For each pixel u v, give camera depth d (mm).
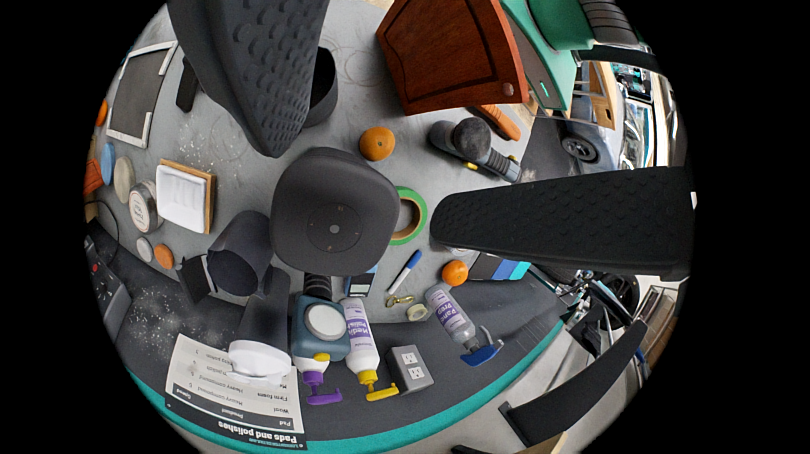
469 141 208
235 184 217
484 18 65
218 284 158
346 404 208
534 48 176
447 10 82
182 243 202
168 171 125
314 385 181
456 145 218
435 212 88
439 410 233
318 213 130
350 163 127
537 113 1458
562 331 644
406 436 163
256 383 118
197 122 153
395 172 297
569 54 188
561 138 1713
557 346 504
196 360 119
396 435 163
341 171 123
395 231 343
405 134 276
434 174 321
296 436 106
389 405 231
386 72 225
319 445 106
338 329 169
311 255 141
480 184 367
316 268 147
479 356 271
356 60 205
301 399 183
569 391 119
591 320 530
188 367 94
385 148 226
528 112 1417
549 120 1566
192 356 119
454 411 231
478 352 278
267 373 130
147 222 122
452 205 79
